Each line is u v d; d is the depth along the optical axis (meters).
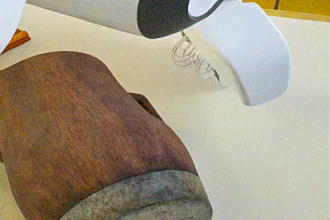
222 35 0.619
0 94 0.618
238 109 0.714
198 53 0.772
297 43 0.770
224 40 0.615
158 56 0.774
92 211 0.522
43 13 0.839
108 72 0.645
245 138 0.689
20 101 0.603
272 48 0.608
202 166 0.671
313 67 0.744
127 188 0.525
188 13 0.485
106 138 0.549
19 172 0.568
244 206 0.637
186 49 0.778
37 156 0.558
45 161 0.552
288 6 1.829
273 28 0.616
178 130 0.702
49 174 0.545
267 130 0.693
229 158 0.674
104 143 0.546
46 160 0.551
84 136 0.552
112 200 0.521
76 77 0.612
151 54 0.777
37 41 0.807
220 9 0.648
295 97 0.719
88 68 0.628
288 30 0.785
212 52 0.619
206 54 0.677
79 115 0.570
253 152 0.677
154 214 0.531
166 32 0.496
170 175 0.540
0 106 0.614
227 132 0.696
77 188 0.532
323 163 0.661
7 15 0.297
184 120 0.710
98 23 0.509
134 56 0.777
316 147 0.674
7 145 0.592
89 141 0.548
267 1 1.849
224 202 0.642
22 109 0.596
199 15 0.503
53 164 0.547
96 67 0.636
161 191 0.527
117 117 0.568
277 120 0.700
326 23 0.787
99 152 0.541
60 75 0.613
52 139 0.559
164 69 0.760
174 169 0.547
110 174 0.531
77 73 0.617
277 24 0.793
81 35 0.807
